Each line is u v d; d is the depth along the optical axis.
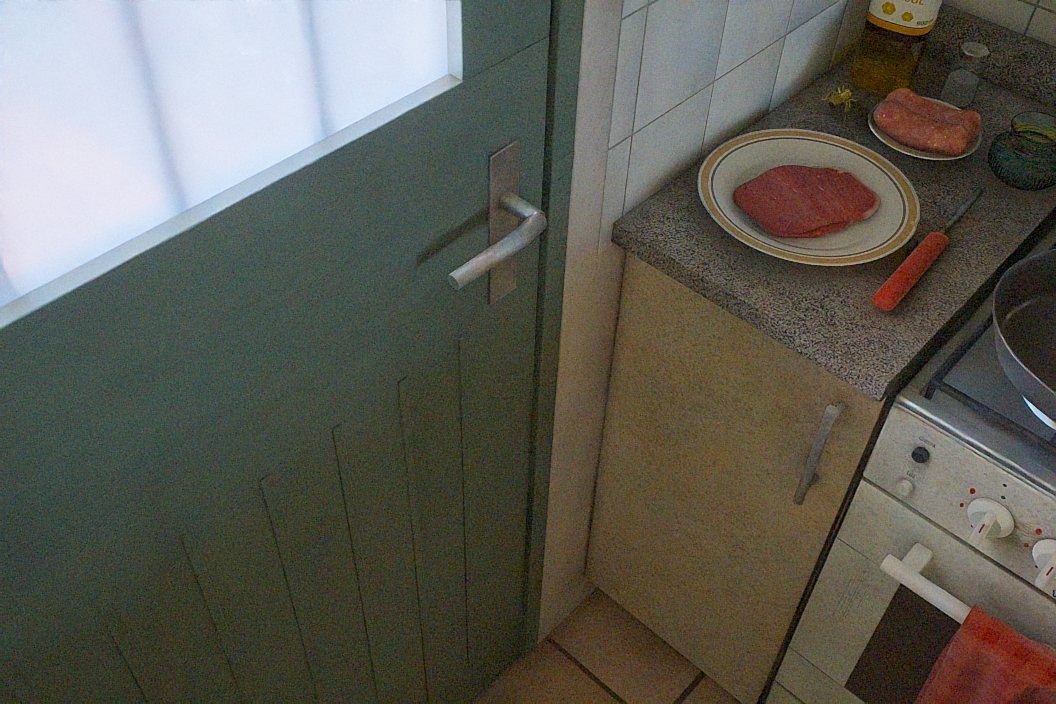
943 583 1.159
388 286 0.947
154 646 0.967
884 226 1.178
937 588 1.110
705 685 1.767
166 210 0.735
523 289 1.135
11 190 0.638
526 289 1.139
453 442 1.198
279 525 1.014
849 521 1.214
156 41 0.659
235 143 0.750
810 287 1.128
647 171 1.194
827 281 1.136
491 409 1.226
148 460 0.829
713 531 1.438
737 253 1.163
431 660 1.493
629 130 1.115
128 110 0.670
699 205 1.221
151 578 0.911
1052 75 1.362
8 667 0.831
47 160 0.646
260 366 0.872
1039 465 1.006
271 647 1.131
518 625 1.694
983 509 1.043
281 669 1.173
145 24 0.647
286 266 0.831
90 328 0.716
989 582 1.109
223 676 1.087
